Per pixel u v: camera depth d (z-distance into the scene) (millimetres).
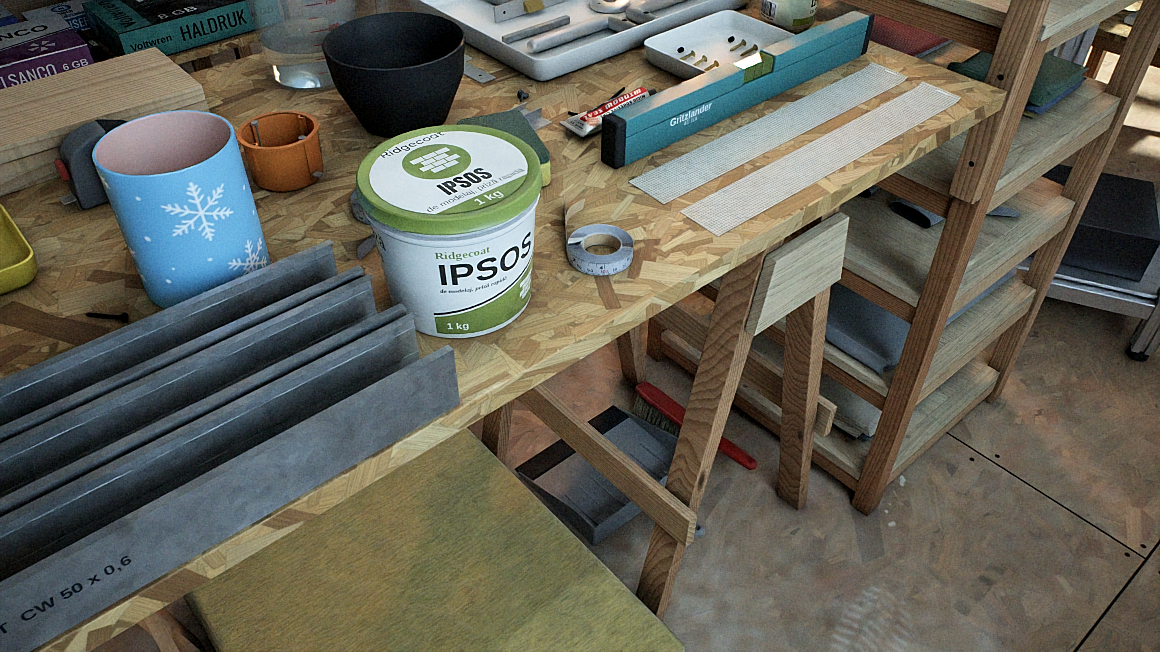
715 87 864
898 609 1369
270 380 551
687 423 1135
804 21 1042
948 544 1460
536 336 650
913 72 986
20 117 811
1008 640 1330
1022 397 1717
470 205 581
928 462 1593
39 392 565
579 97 939
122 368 596
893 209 1384
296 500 537
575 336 650
